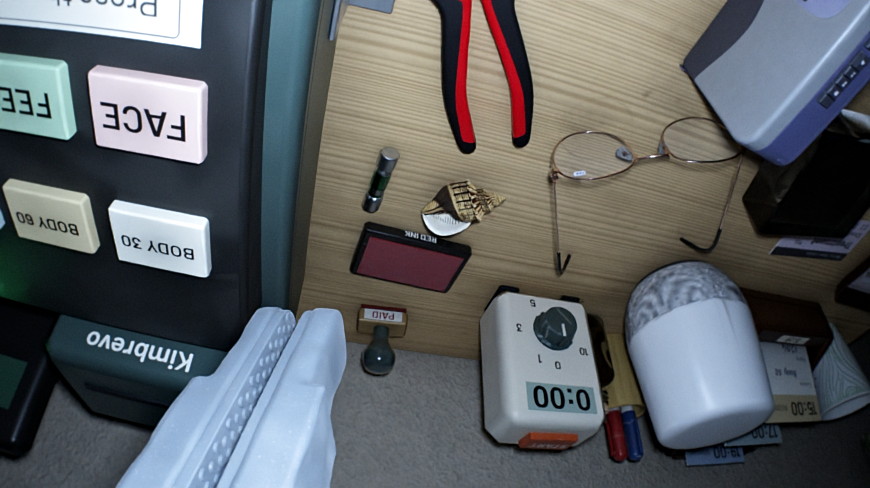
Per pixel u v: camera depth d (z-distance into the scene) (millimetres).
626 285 445
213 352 258
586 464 503
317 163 329
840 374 465
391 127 315
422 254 390
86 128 161
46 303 228
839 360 476
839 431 630
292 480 88
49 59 140
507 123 312
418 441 475
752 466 549
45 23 132
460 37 253
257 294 259
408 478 446
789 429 607
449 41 255
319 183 351
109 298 225
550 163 336
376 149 328
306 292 454
